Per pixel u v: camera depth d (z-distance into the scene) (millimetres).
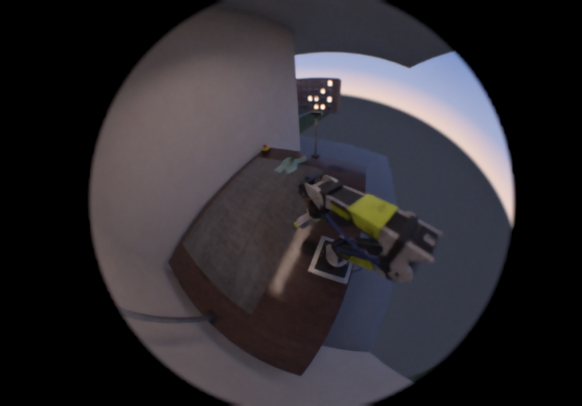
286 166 950
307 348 238
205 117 528
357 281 1028
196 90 352
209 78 370
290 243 562
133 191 200
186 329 151
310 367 248
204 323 291
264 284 435
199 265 458
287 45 651
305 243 559
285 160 997
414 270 114
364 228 182
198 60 199
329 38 674
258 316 336
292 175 884
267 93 917
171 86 181
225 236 584
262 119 1044
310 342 258
